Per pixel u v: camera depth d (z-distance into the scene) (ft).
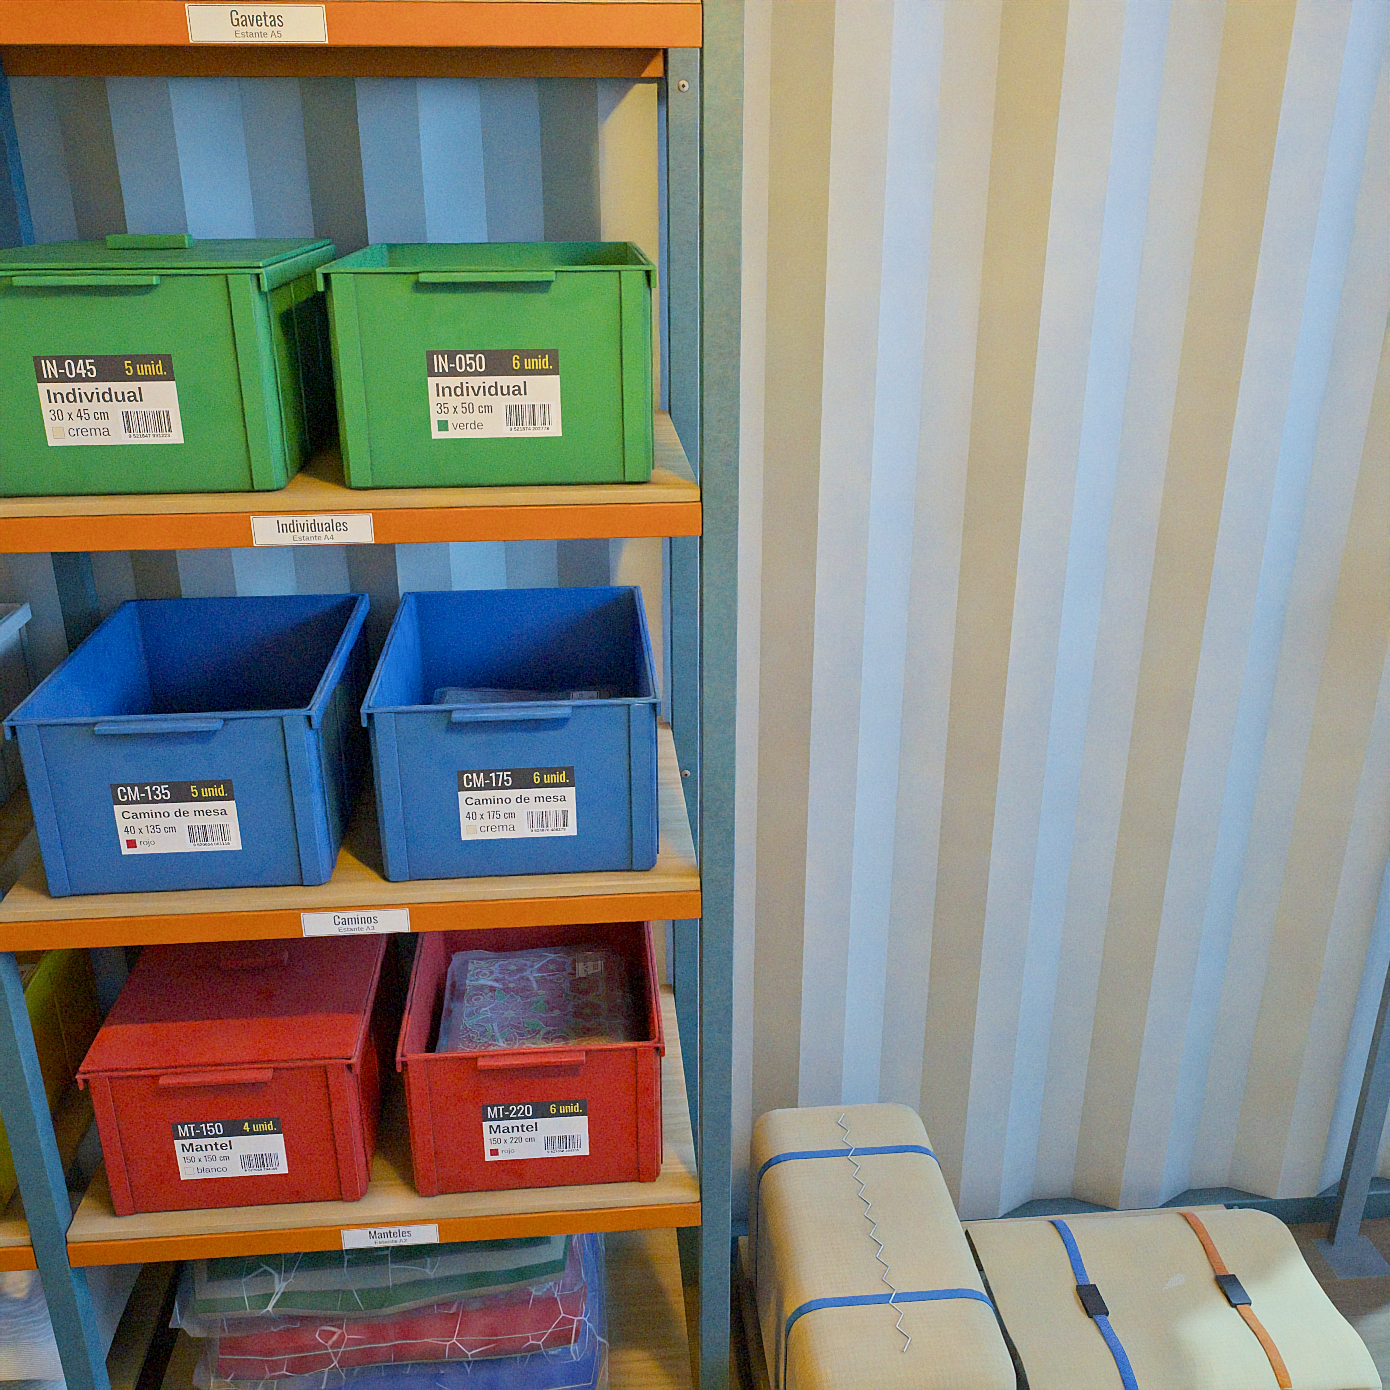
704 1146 5.076
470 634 5.662
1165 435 5.867
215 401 4.000
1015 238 5.445
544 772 4.541
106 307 3.876
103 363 3.931
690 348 5.292
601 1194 5.173
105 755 4.383
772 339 5.553
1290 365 5.679
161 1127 4.938
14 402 3.951
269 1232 5.051
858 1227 5.713
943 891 6.612
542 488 4.161
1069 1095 7.176
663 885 4.657
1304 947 6.862
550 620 5.670
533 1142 5.109
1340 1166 7.506
